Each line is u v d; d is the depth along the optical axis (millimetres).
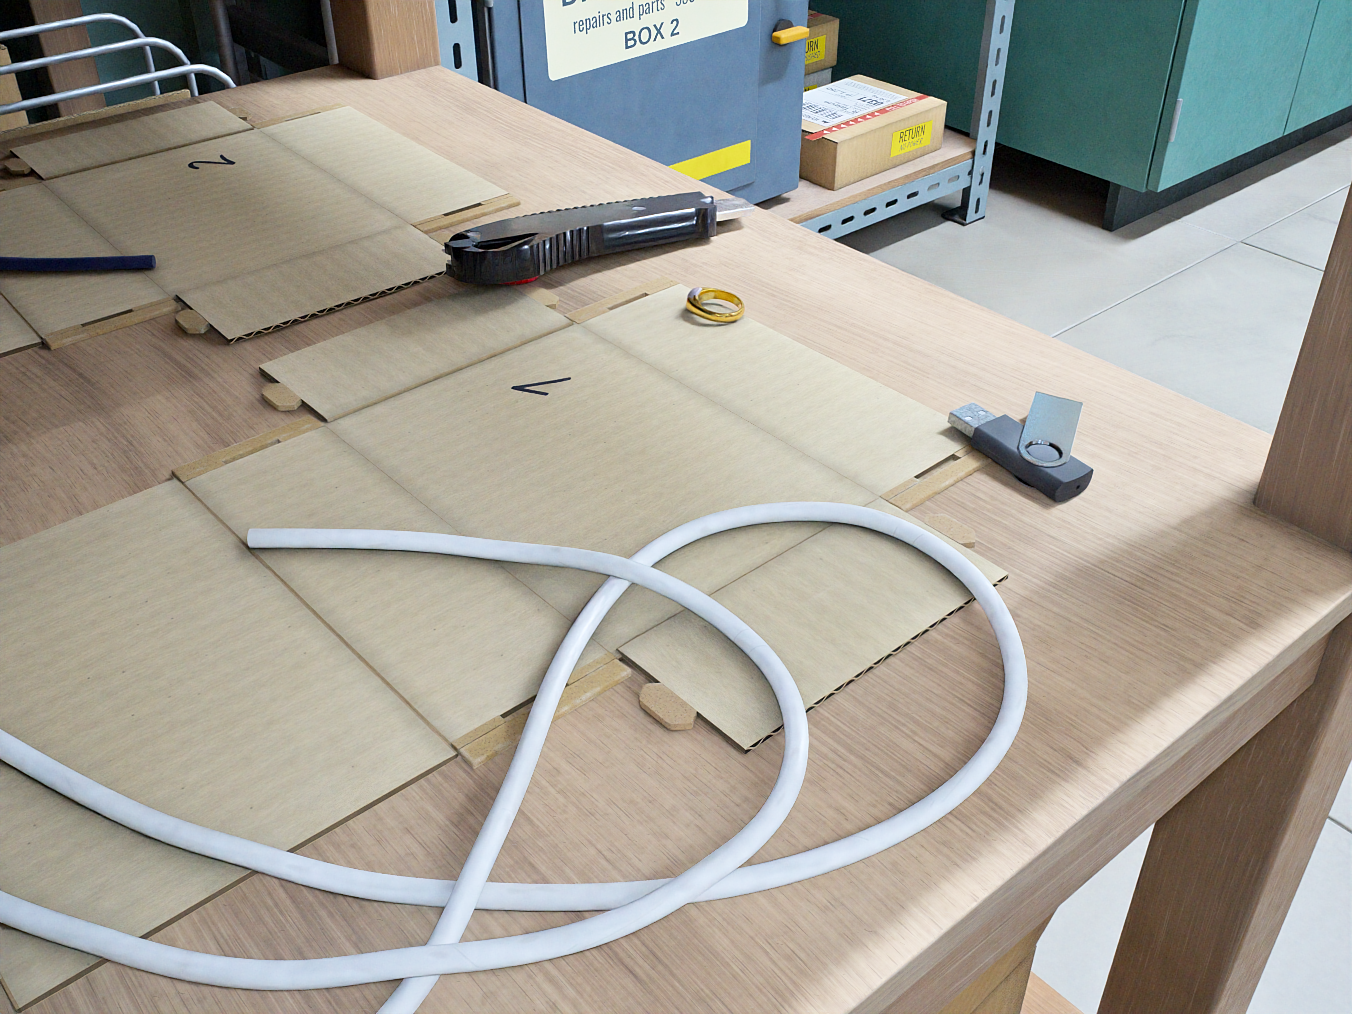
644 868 308
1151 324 1511
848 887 304
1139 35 1561
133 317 524
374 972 274
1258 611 382
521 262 520
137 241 581
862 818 320
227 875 304
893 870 308
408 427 458
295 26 1467
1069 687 357
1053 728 344
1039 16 1654
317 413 466
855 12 1877
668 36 1305
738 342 506
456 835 317
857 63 1910
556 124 703
